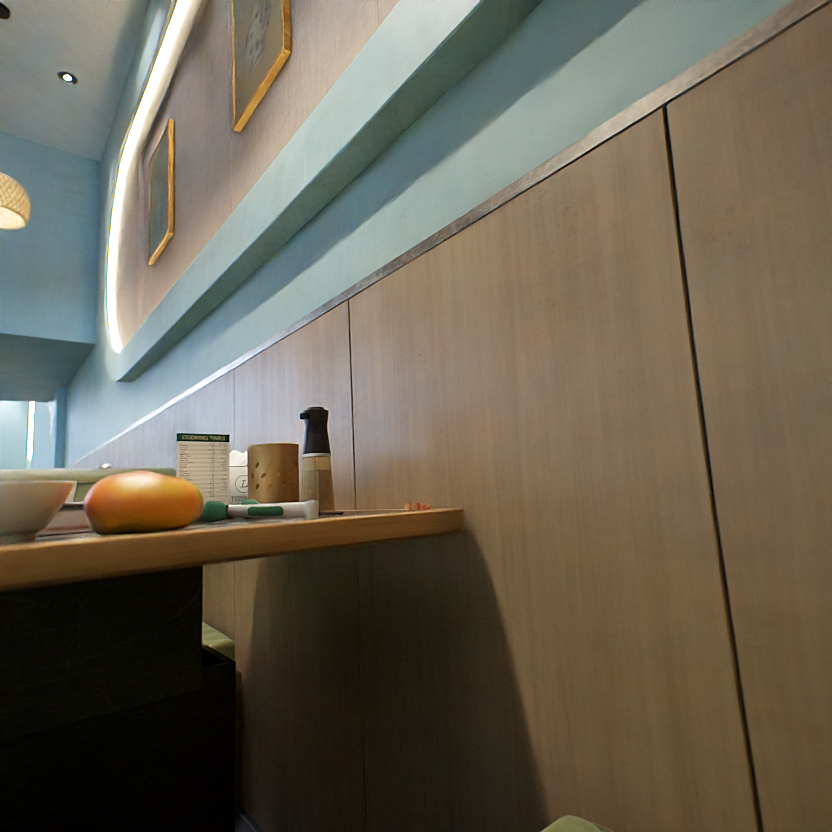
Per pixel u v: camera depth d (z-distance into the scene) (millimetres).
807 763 464
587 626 633
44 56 3243
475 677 772
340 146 1056
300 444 1247
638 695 581
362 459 1035
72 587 595
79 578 477
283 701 1249
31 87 3469
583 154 668
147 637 632
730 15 562
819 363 469
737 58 534
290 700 1222
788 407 485
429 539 866
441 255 876
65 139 3951
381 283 1011
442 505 845
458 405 827
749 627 501
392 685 925
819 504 464
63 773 632
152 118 2681
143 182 2877
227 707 750
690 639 542
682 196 569
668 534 563
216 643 1382
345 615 1056
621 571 602
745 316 516
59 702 575
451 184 896
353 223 1143
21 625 564
